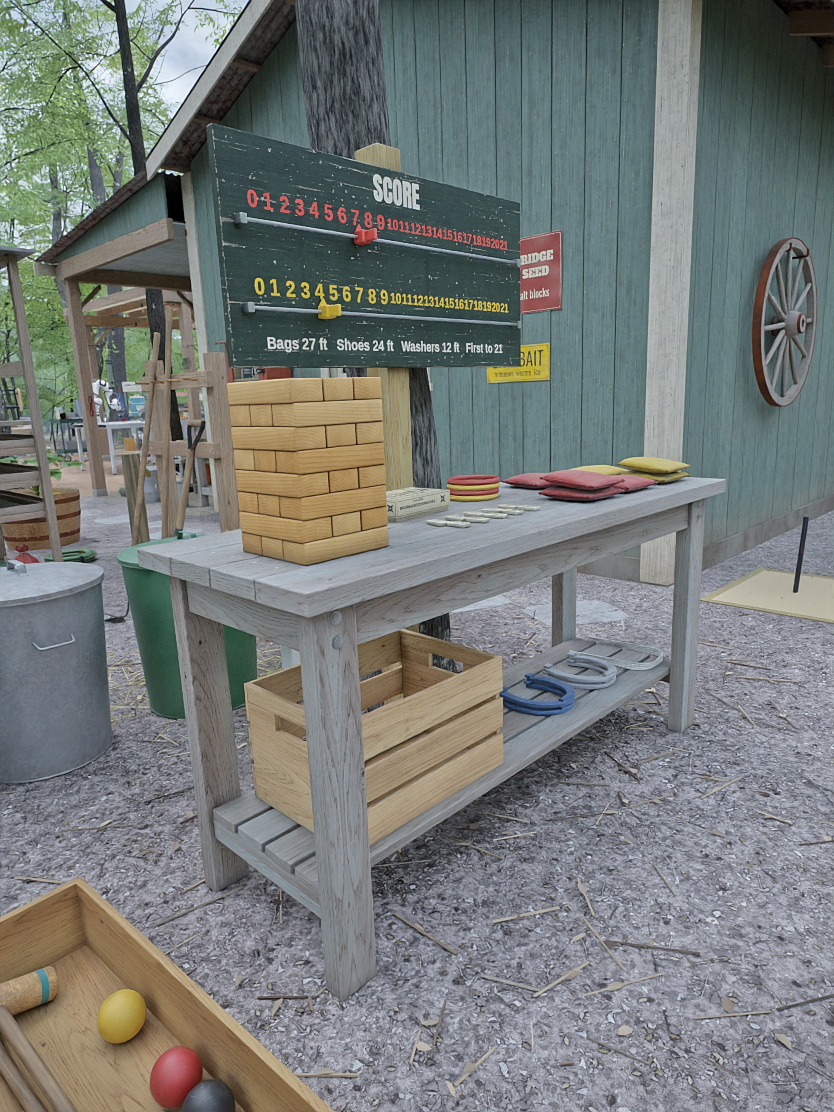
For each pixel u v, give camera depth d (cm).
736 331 397.7
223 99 553.8
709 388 382.3
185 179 615.8
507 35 380.8
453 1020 121.3
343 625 114.1
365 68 186.0
